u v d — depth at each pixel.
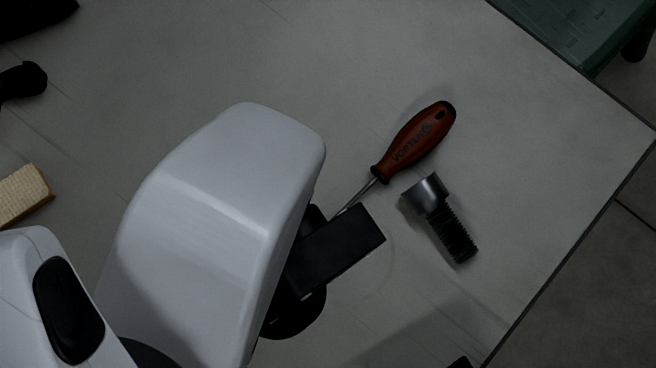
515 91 0.915
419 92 0.914
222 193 0.398
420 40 0.922
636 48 1.630
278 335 0.543
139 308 0.412
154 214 0.397
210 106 0.910
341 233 0.510
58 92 0.910
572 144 0.908
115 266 0.409
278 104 0.911
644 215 1.659
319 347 0.876
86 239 0.889
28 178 0.882
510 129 0.909
